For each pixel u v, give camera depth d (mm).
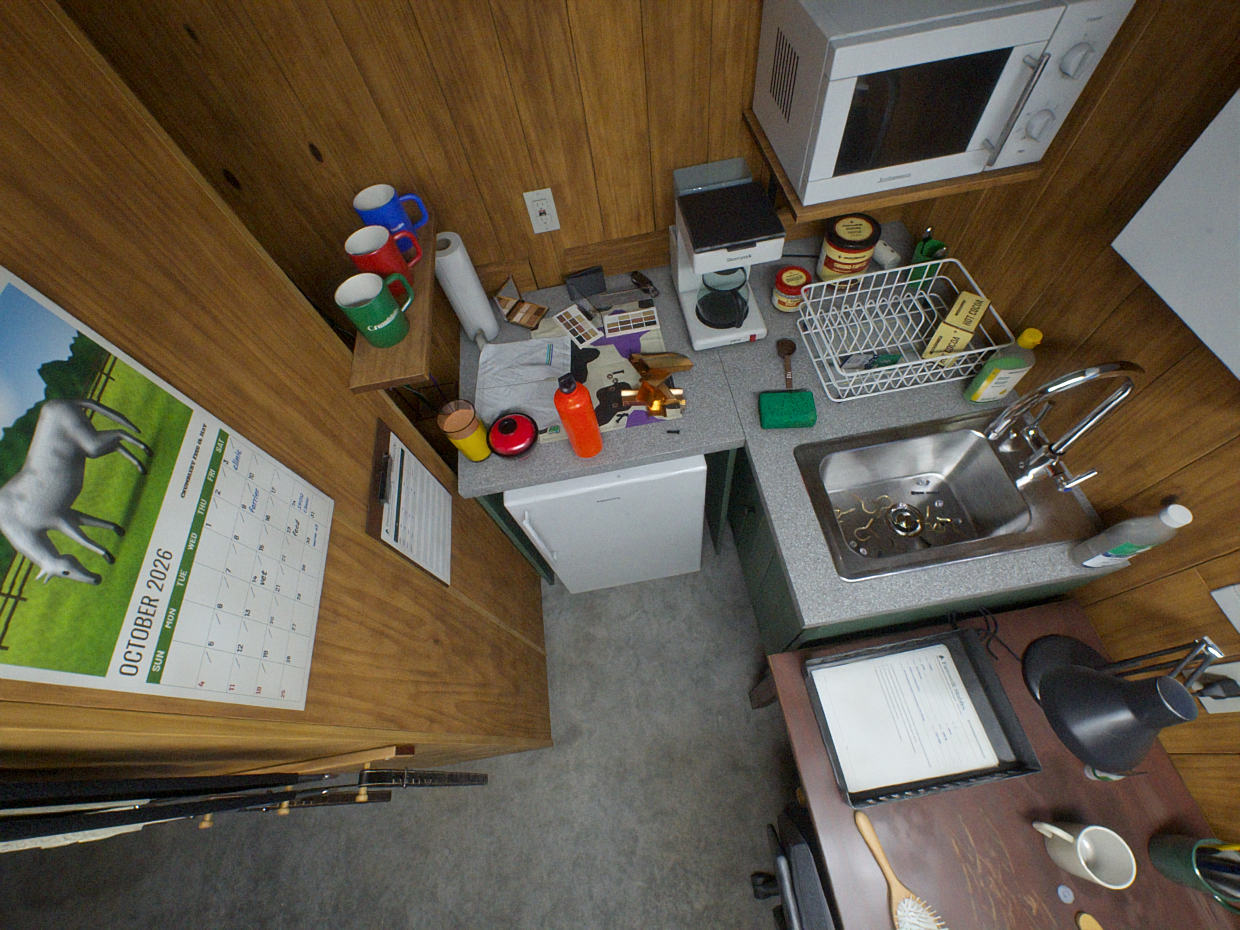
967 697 1006
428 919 1528
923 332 1261
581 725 1742
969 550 992
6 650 341
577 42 1020
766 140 1107
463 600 1175
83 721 383
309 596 652
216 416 564
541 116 1126
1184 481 833
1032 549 981
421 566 980
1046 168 978
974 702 1004
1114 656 1028
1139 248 700
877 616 1005
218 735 494
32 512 371
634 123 1167
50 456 389
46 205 425
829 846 923
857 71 777
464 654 1123
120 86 517
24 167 413
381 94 1045
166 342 518
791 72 908
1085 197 911
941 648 1052
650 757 1674
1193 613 857
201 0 883
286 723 582
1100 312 923
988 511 1131
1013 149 932
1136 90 795
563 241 1401
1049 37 776
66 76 461
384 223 942
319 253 1322
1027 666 1014
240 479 574
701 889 1497
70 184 448
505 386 1315
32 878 1687
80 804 506
